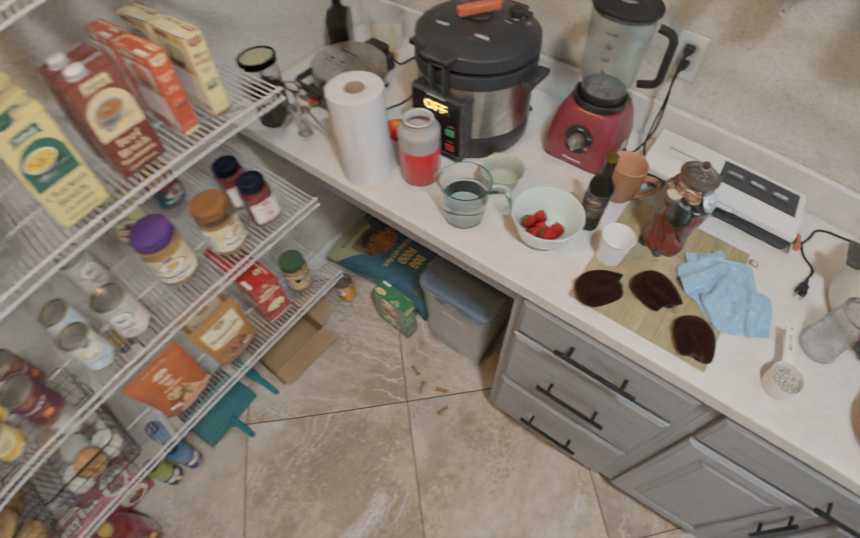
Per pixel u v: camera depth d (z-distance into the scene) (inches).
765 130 39.75
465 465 63.01
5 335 37.55
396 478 62.08
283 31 51.00
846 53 31.06
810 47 32.66
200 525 58.22
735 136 41.50
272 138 47.21
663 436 41.77
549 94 51.11
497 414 66.95
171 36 28.78
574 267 37.91
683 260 38.20
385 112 38.60
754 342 33.90
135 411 60.77
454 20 37.81
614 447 48.79
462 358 71.88
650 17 31.97
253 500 60.26
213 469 62.45
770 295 36.25
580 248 39.00
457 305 57.98
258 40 48.92
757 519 39.97
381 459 63.50
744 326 34.17
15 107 23.22
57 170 25.30
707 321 34.94
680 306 35.71
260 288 48.44
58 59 24.93
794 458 30.91
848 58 31.20
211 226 41.49
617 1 33.05
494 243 39.35
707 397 32.12
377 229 80.31
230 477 61.90
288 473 62.36
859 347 31.97
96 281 39.25
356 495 60.83
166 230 36.48
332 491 61.10
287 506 59.93
